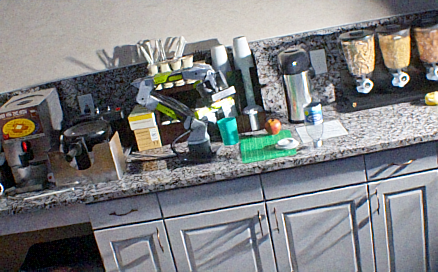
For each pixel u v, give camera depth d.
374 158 2.398
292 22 2.853
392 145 2.357
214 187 2.455
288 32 2.870
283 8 2.833
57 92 2.975
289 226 2.507
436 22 2.636
